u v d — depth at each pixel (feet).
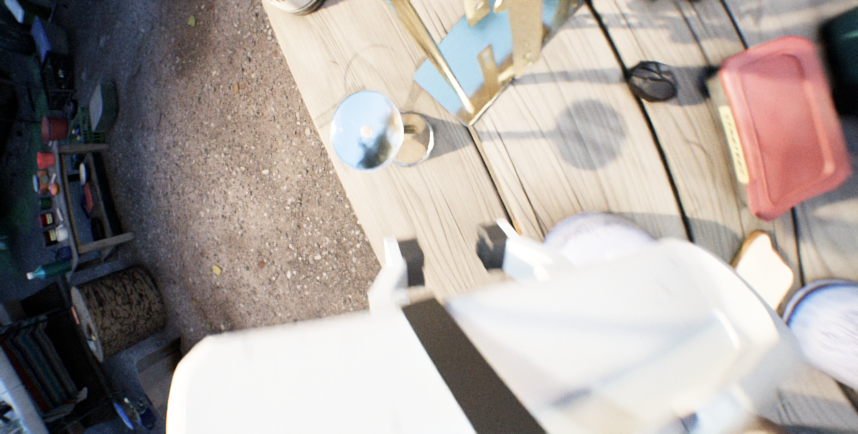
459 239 1.089
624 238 0.718
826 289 0.668
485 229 0.462
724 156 0.811
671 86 0.755
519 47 0.630
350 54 1.093
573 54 0.903
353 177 1.160
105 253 5.121
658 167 0.883
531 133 0.975
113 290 4.454
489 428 0.175
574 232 0.809
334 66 1.115
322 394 0.225
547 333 0.270
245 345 0.259
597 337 0.262
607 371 0.233
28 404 5.048
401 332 0.275
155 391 4.607
